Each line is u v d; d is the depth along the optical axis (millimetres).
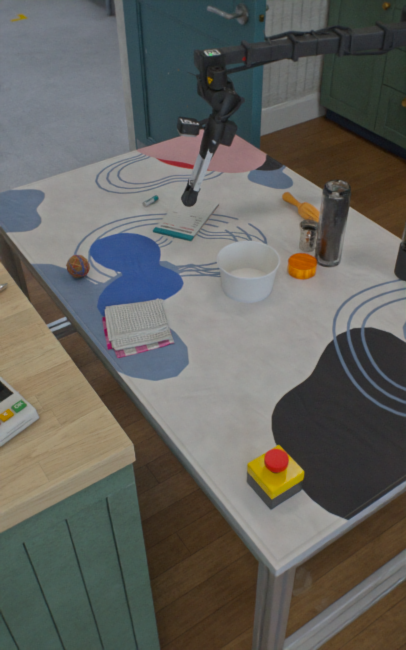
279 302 1471
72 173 1909
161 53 2698
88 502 986
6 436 940
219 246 1633
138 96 2995
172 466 2022
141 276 1545
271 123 3668
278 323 1419
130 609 1265
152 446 2079
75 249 1627
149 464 2028
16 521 890
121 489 1018
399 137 3354
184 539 1839
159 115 2921
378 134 3467
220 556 1800
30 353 1085
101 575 1137
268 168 1923
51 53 4642
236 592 1725
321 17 3461
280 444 1178
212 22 2299
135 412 2184
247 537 1054
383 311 1446
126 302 1475
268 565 1023
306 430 1201
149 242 1648
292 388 1278
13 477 904
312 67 3620
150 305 1443
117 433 960
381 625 1659
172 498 1938
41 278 1554
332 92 3647
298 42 1540
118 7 2935
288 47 1549
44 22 5142
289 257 1550
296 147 3569
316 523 1060
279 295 1490
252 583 1743
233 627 1657
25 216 1740
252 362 1332
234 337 1387
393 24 1622
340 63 3512
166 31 2600
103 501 1014
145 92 2936
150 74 2845
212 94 1482
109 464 939
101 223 1713
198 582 1745
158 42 2684
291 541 1037
